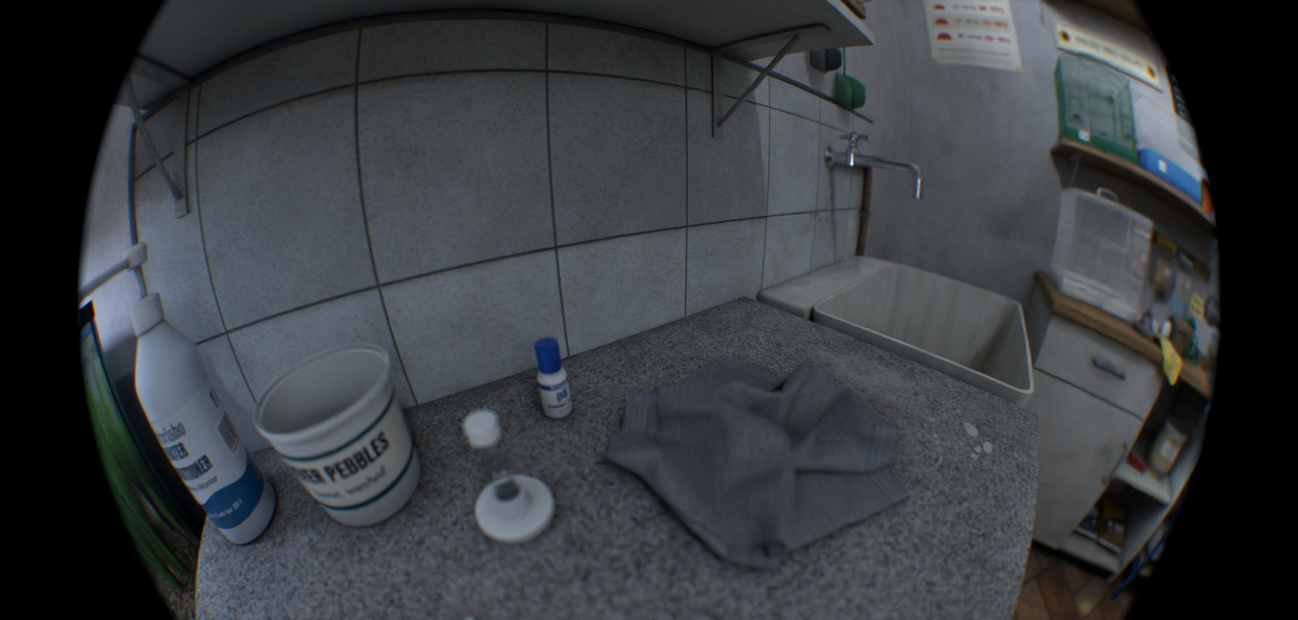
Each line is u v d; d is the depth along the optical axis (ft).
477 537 0.631
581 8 0.939
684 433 0.923
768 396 0.893
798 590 0.507
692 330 1.636
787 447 0.768
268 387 0.530
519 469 0.850
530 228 1.192
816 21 0.939
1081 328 1.436
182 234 0.361
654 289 1.625
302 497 0.573
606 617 0.484
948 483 0.657
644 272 1.561
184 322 0.408
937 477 0.689
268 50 0.403
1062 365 1.635
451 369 1.146
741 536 0.632
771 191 1.955
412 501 0.689
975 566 0.400
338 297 0.833
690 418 0.904
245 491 0.384
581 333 1.453
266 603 0.219
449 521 0.658
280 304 0.697
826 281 2.281
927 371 1.175
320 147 0.669
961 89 2.807
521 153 1.086
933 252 3.875
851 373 1.229
